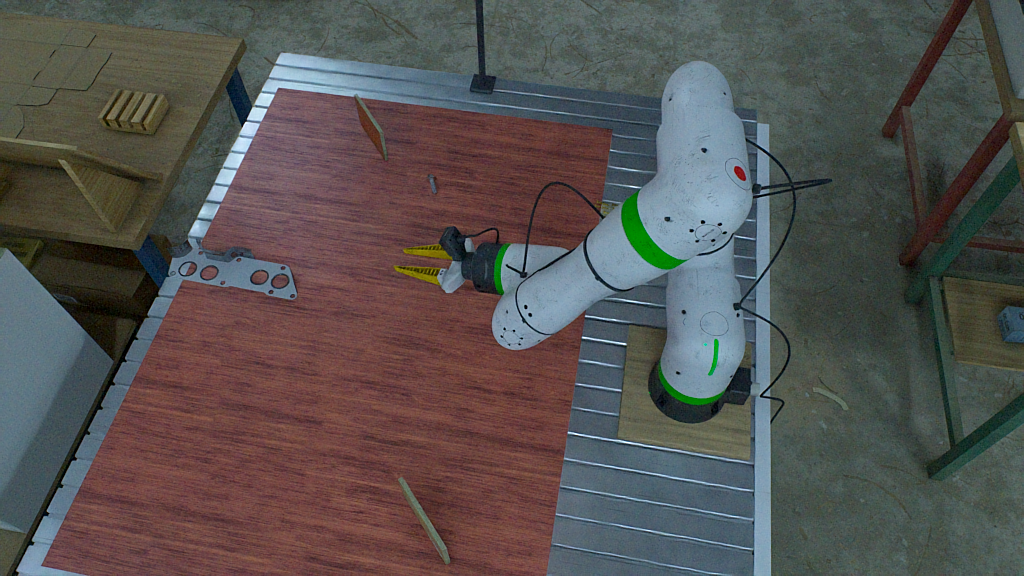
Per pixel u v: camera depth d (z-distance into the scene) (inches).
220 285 66.61
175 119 81.57
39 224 73.98
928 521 88.26
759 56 131.70
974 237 102.01
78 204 75.30
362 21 137.61
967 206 113.42
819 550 86.58
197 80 84.84
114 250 95.53
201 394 61.05
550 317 49.20
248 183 73.06
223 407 60.42
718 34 134.91
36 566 53.98
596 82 128.50
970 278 98.46
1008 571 85.18
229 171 74.01
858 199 114.31
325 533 55.00
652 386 59.48
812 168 117.72
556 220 70.33
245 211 71.19
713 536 54.74
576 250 46.83
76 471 57.74
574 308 48.33
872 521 88.31
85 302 95.88
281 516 55.69
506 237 69.31
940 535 87.38
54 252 95.42
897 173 117.03
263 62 131.87
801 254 108.92
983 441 80.81
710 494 56.40
